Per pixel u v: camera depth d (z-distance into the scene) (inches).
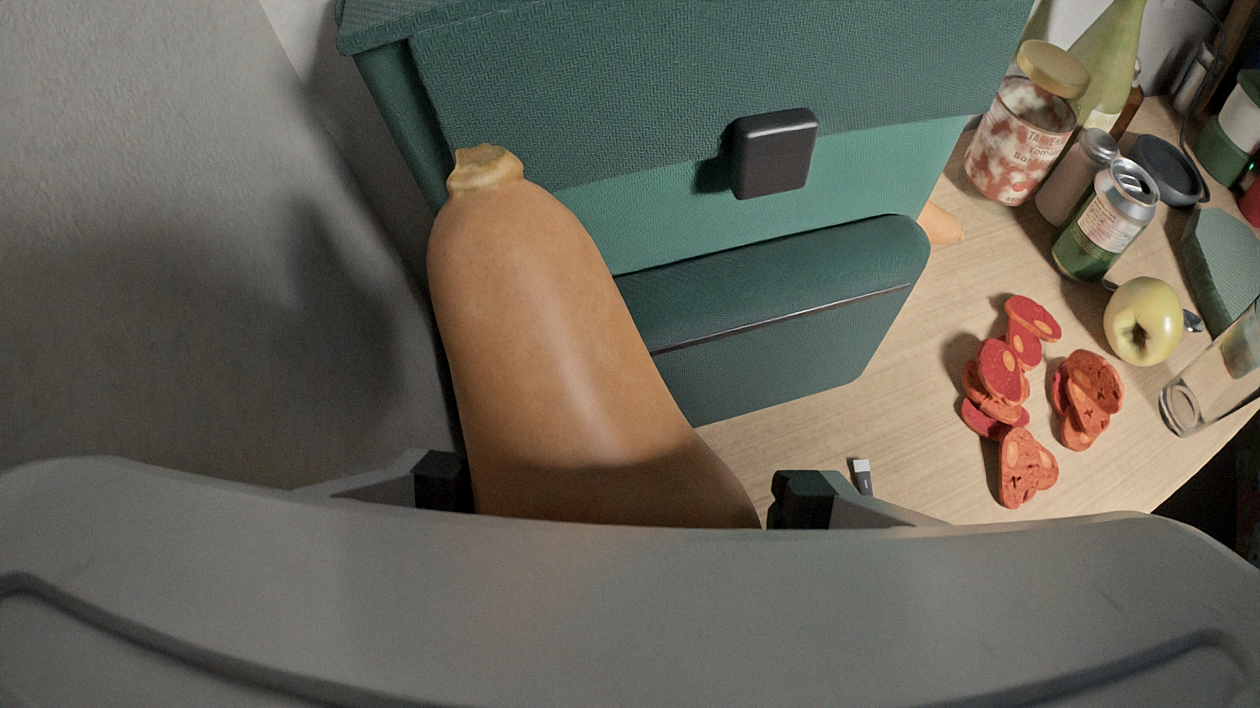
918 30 6.79
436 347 21.08
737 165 7.94
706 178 9.10
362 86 13.96
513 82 6.29
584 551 2.67
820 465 16.13
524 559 2.55
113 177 5.26
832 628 2.11
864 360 14.11
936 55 7.22
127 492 2.50
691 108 7.28
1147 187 15.25
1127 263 18.83
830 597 2.34
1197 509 43.90
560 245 3.73
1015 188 18.68
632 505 3.90
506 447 3.86
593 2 5.67
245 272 8.41
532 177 7.64
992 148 18.26
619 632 2.08
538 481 3.85
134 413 4.95
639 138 7.52
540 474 3.83
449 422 19.47
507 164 3.71
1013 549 2.67
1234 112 18.26
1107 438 15.52
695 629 2.11
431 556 2.49
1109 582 2.23
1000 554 2.63
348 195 15.24
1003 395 15.30
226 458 6.52
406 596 2.16
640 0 5.76
